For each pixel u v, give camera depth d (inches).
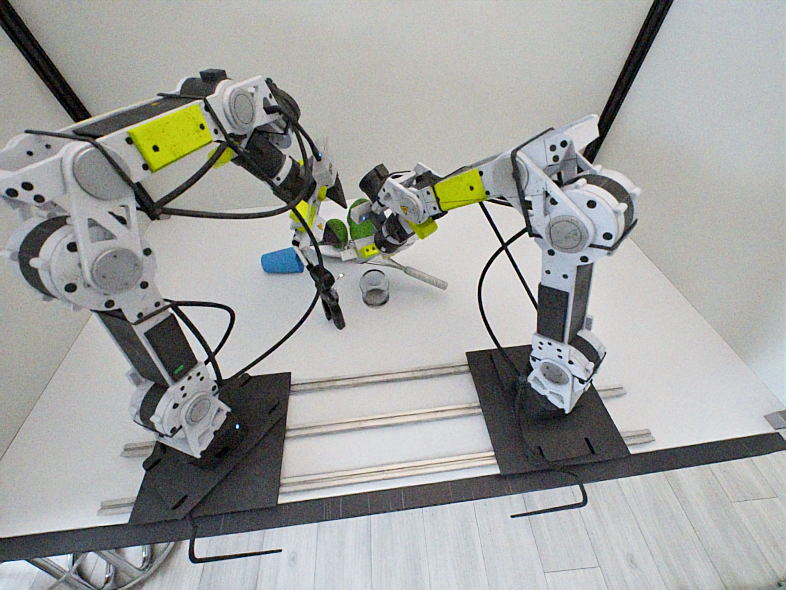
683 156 27.81
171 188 36.53
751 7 21.72
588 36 29.44
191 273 32.27
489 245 34.22
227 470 19.09
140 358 14.03
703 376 23.92
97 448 21.34
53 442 21.62
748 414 21.99
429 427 21.91
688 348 25.53
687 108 26.99
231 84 13.83
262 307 29.17
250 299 29.84
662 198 30.30
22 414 22.54
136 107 12.32
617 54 30.90
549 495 43.95
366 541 41.02
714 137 25.13
